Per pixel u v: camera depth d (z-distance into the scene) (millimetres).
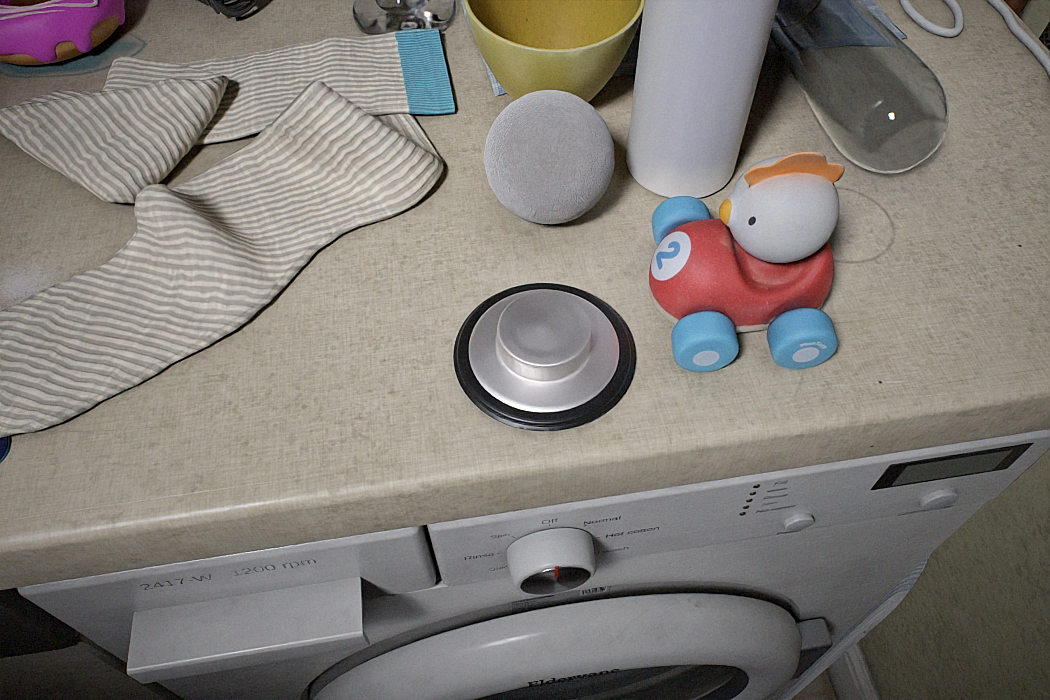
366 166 434
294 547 432
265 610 463
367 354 388
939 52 526
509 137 391
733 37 364
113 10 524
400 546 448
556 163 386
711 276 365
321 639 454
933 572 886
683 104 395
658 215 409
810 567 615
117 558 357
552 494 376
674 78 386
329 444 359
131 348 383
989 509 774
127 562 361
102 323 392
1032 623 734
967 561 820
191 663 448
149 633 456
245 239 418
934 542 615
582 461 356
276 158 452
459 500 365
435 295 409
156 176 446
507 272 418
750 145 474
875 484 487
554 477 362
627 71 513
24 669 520
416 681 574
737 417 366
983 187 452
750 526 512
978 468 491
